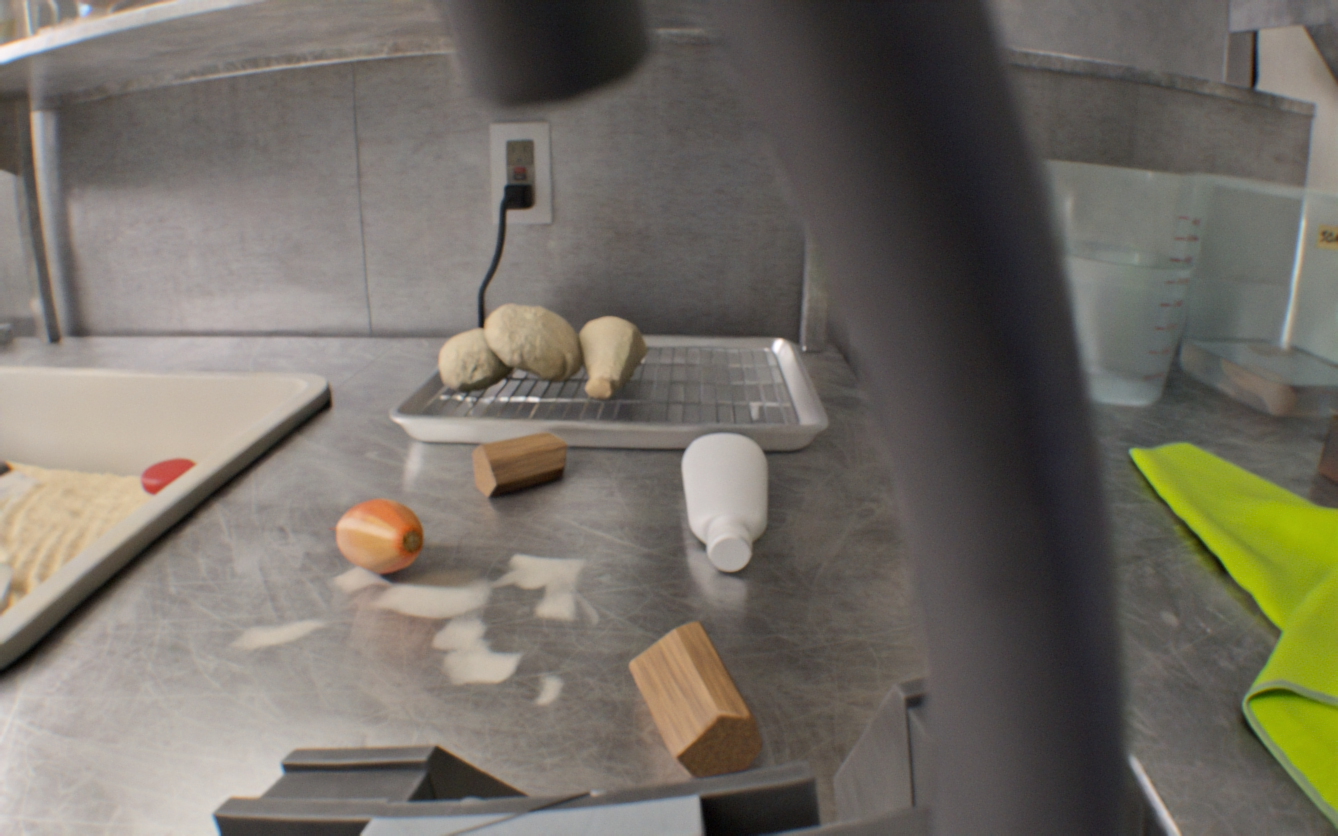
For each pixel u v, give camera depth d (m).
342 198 0.802
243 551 0.384
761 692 0.296
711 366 0.687
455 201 0.801
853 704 0.287
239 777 0.230
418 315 0.845
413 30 0.668
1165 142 0.747
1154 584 0.357
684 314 0.835
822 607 0.355
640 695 0.294
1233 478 0.474
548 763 0.256
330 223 0.811
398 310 0.843
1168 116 0.737
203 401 0.648
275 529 0.411
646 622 0.344
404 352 0.780
